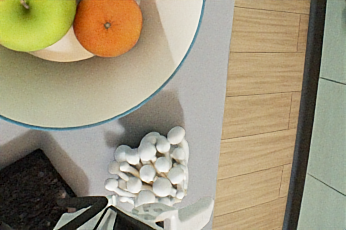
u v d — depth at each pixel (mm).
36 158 254
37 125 225
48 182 256
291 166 1456
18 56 256
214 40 377
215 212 1238
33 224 246
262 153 1359
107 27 264
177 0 308
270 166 1386
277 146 1403
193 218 198
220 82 383
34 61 266
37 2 222
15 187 238
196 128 367
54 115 239
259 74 1337
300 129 1464
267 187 1381
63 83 266
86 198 154
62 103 251
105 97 269
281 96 1405
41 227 250
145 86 279
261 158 1357
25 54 264
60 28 229
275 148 1397
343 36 1232
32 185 246
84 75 281
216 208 1240
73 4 242
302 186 1408
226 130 1257
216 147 382
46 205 252
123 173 291
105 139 311
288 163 1444
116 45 267
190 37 296
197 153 368
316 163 1262
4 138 259
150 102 337
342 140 1170
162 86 279
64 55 284
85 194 299
